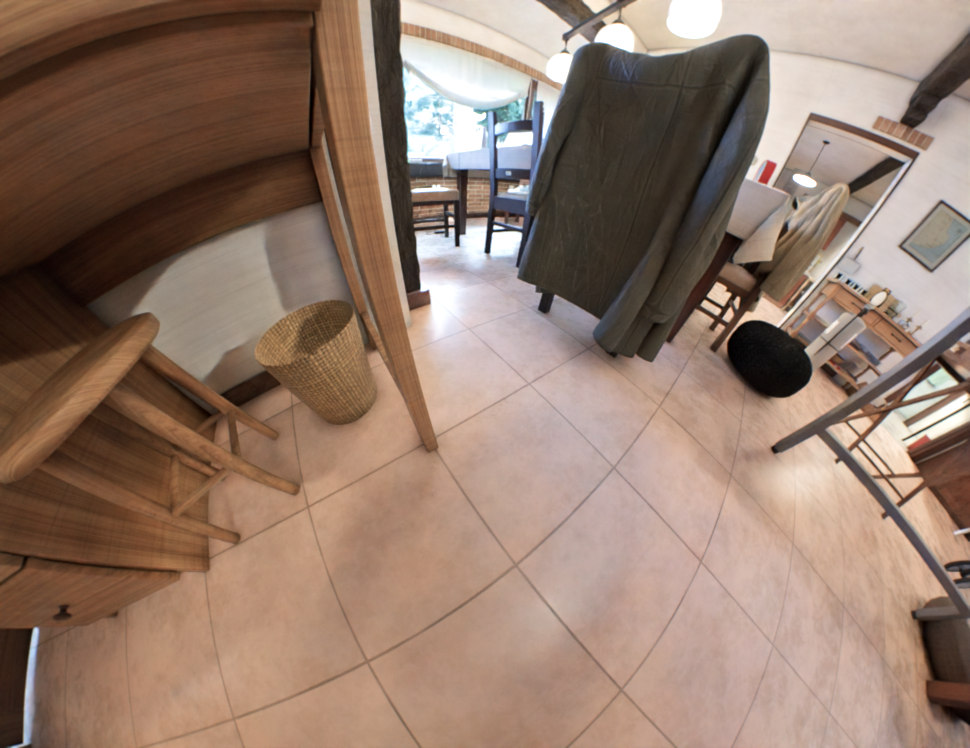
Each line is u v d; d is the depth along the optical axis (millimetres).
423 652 257
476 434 561
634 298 507
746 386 765
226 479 400
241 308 416
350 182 117
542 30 878
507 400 635
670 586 317
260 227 336
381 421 568
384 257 178
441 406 610
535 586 344
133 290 195
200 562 245
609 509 442
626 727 151
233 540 303
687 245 345
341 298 603
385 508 428
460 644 272
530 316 940
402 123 412
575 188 522
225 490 382
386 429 553
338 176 118
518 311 961
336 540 369
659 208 397
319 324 508
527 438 560
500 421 589
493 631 289
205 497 347
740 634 211
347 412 516
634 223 471
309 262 471
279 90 76
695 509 424
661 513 427
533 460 521
